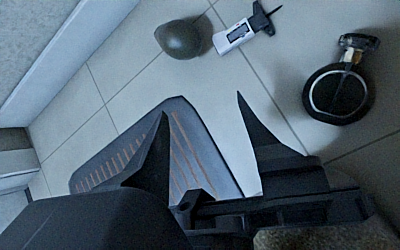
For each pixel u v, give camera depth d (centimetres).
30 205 6.1
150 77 44.4
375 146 28.4
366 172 28.9
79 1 40.2
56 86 55.4
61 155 58.2
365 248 14.5
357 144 29.3
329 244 15.2
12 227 5.6
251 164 35.7
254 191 35.6
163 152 18.2
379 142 28.2
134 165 15.9
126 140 47.4
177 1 41.1
